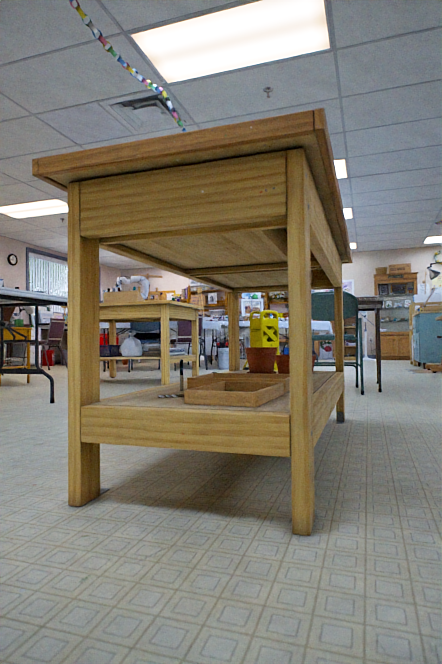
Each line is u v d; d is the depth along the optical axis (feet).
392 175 17.000
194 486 4.116
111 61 9.928
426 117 12.594
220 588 2.407
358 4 8.328
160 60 9.928
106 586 2.440
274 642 1.970
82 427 3.631
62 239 26.785
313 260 5.365
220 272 5.704
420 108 12.087
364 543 2.921
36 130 13.096
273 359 6.651
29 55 9.692
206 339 28.741
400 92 11.305
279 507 3.571
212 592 2.369
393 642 1.961
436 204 20.705
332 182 3.806
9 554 2.825
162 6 8.320
